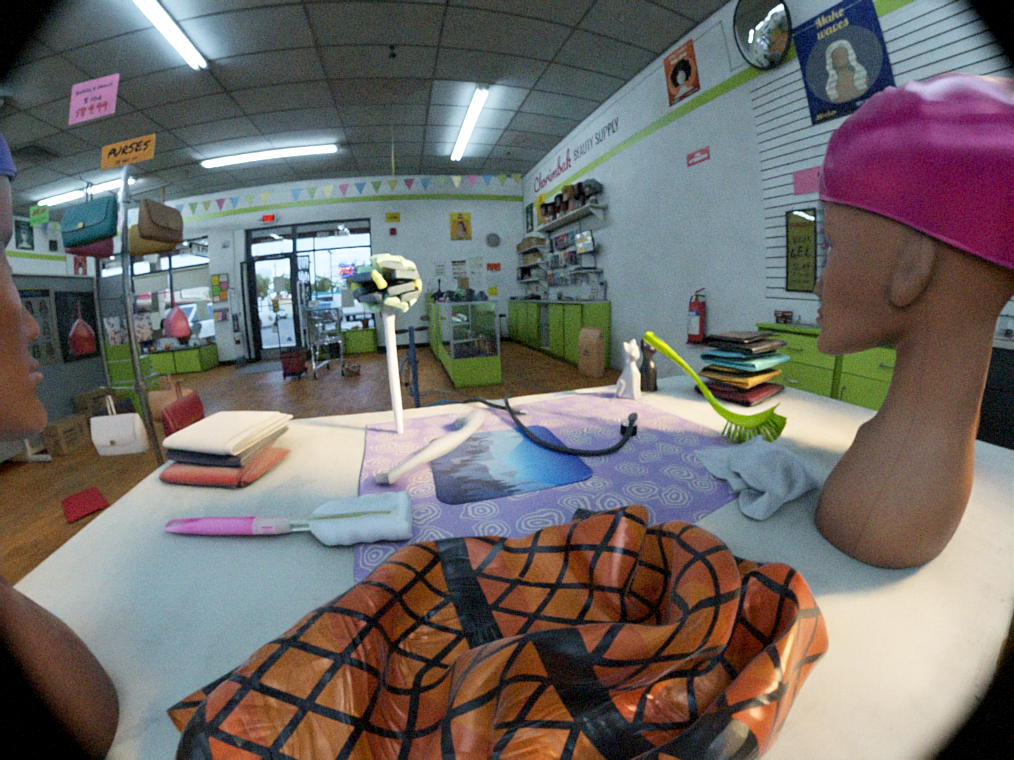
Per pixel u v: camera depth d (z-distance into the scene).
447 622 0.188
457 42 2.624
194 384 4.243
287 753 0.081
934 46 0.729
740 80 1.983
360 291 0.438
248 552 0.232
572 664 0.121
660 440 0.456
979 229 0.101
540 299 6.143
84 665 0.074
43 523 0.902
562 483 0.362
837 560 0.186
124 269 0.812
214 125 3.115
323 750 0.085
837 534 0.199
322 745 0.087
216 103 2.695
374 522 0.264
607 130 3.897
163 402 1.065
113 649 0.107
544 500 0.334
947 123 0.094
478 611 0.198
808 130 1.612
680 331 3.235
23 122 1.447
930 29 0.708
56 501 1.095
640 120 3.268
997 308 0.116
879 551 0.164
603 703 0.125
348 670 0.119
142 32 1.368
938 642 0.092
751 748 0.068
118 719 0.073
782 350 1.859
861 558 0.175
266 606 0.181
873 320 0.196
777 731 0.087
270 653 0.112
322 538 0.249
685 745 0.075
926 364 0.160
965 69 0.647
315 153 4.713
